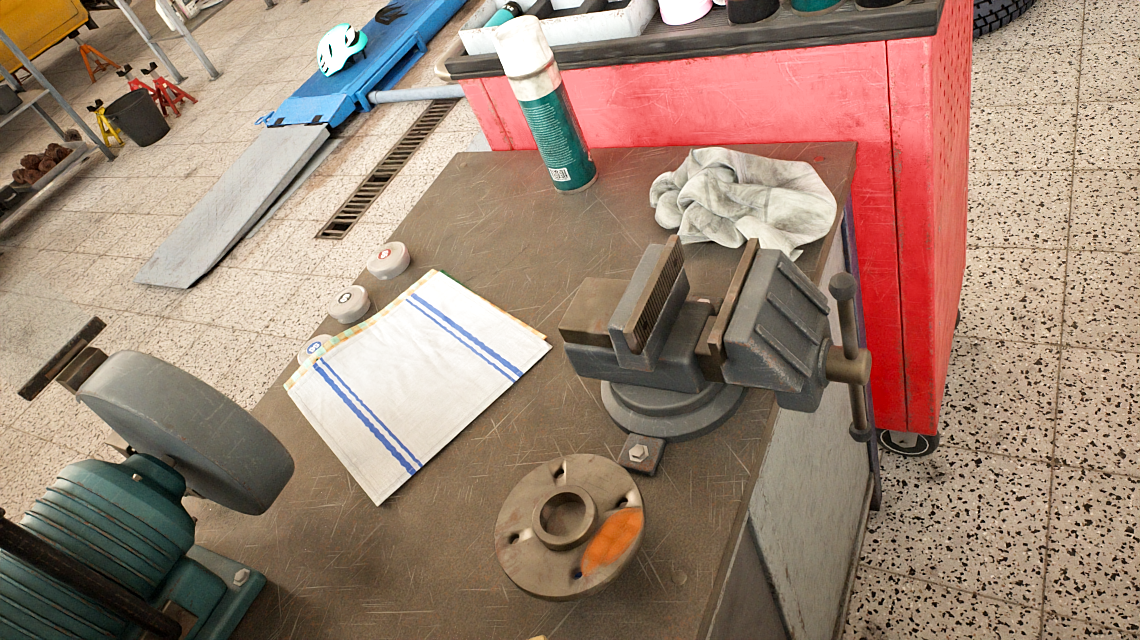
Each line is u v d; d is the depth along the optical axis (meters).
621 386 0.755
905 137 0.961
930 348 1.222
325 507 0.828
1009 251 1.825
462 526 0.748
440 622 0.683
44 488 2.499
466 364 0.904
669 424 0.724
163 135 4.531
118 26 7.219
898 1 0.878
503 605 0.673
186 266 3.183
